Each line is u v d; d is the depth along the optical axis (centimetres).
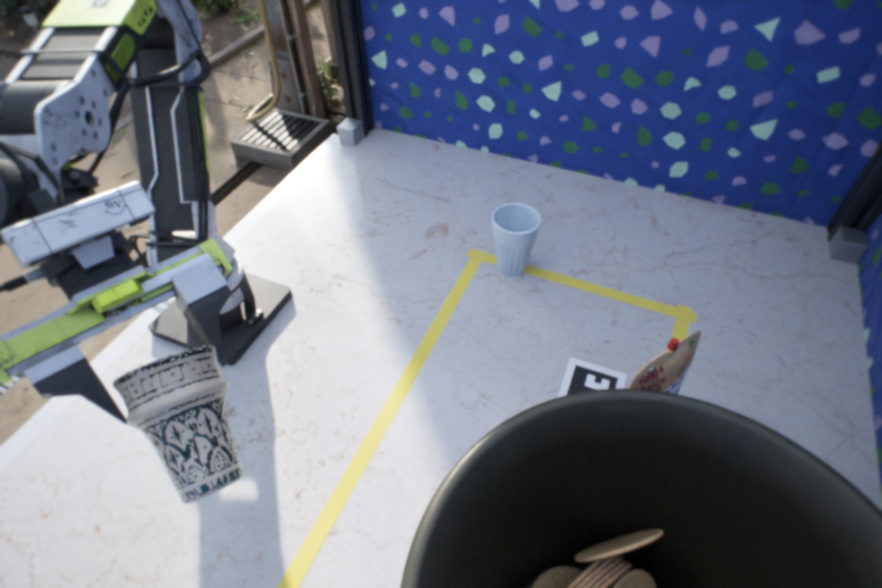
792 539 39.1
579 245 87.9
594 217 92.6
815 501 37.1
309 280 83.5
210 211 68.2
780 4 72.3
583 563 54.9
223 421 44.4
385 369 72.0
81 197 44.4
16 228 36.0
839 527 36.1
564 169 102.2
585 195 96.7
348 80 104.0
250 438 65.6
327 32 260.8
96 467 63.4
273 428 66.4
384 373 71.6
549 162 102.5
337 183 100.4
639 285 81.6
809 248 86.5
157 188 64.3
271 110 245.7
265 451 64.4
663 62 82.8
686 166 92.4
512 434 39.4
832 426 65.3
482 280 82.9
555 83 91.8
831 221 88.4
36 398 160.6
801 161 84.5
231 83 294.3
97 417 67.9
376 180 100.9
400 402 68.6
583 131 95.6
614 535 51.0
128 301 44.8
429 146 108.4
